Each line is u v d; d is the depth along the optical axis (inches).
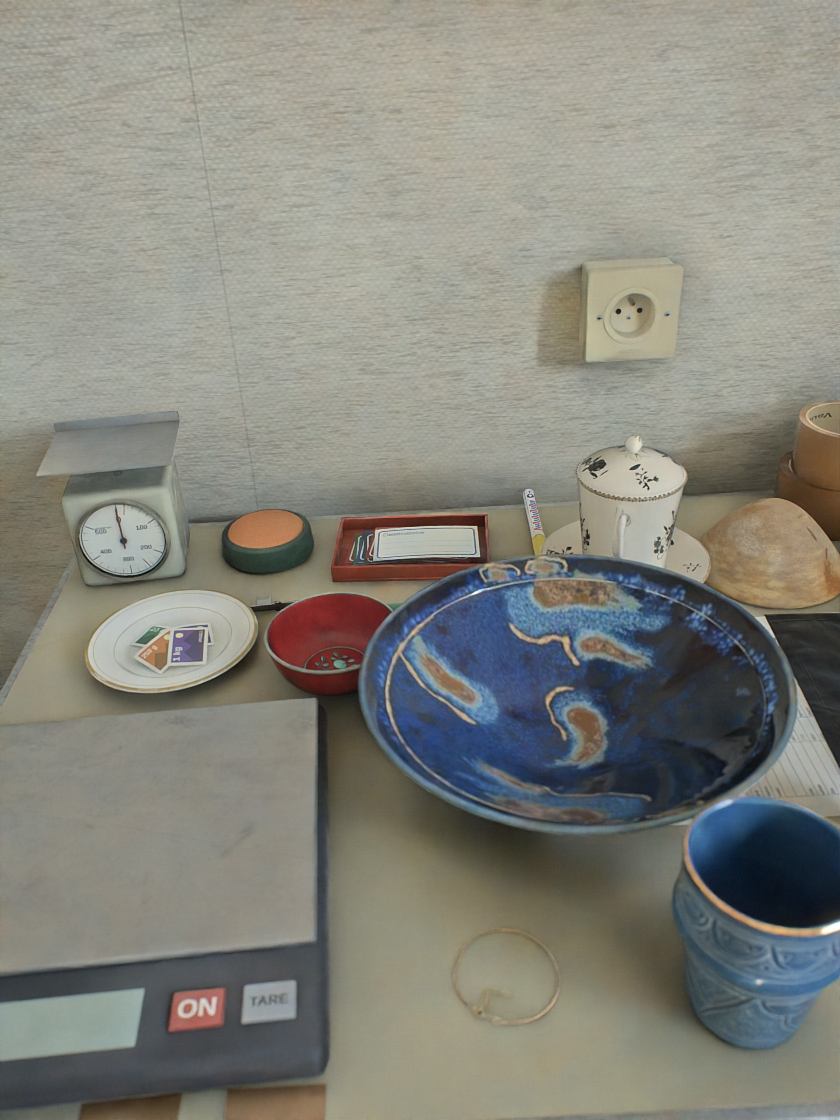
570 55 29.78
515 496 38.01
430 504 38.09
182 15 28.89
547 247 32.88
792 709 21.60
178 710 25.52
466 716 24.55
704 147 31.32
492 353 34.84
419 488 37.69
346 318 33.98
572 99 30.44
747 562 30.59
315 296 33.53
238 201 31.77
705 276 33.58
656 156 31.43
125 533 32.28
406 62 29.74
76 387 35.04
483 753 23.40
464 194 31.87
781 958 15.98
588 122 30.82
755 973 16.35
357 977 19.89
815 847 17.99
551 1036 18.59
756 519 30.90
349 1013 19.21
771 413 36.44
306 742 24.20
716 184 31.95
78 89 29.86
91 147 30.76
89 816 22.39
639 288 32.10
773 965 16.11
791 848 18.43
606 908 21.04
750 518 31.06
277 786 22.93
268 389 35.31
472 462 37.16
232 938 19.34
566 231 32.61
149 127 30.50
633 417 36.36
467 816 23.52
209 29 29.10
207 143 30.80
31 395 35.15
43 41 29.14
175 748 24.25
